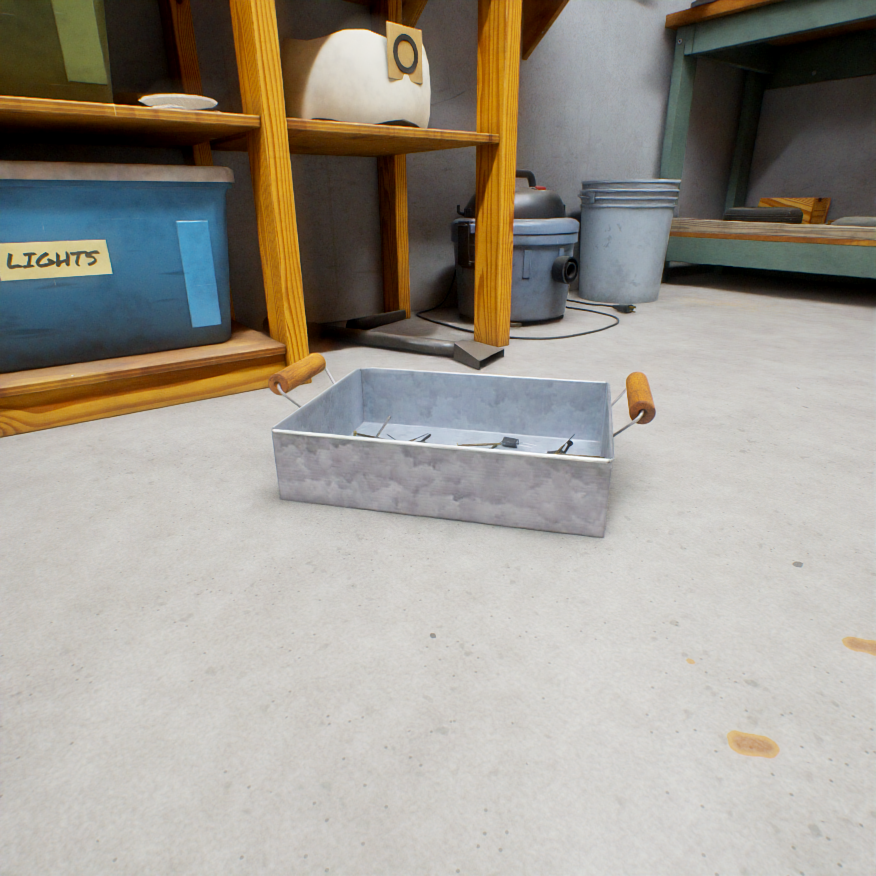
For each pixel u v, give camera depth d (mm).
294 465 632
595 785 334
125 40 1159
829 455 761
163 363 920
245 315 1464
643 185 1720
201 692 399
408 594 497
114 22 1141
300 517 618
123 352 946
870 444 795
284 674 414
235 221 1383
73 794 331
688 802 325
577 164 1976
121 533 590
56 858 298
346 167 1504
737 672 414
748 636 447
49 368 890
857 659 425
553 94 1827
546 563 538
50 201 817
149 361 927
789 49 2235
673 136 2093
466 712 382
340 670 417
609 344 1348
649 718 377
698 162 2364
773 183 2415
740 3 1793
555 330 1494
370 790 332
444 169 1677
